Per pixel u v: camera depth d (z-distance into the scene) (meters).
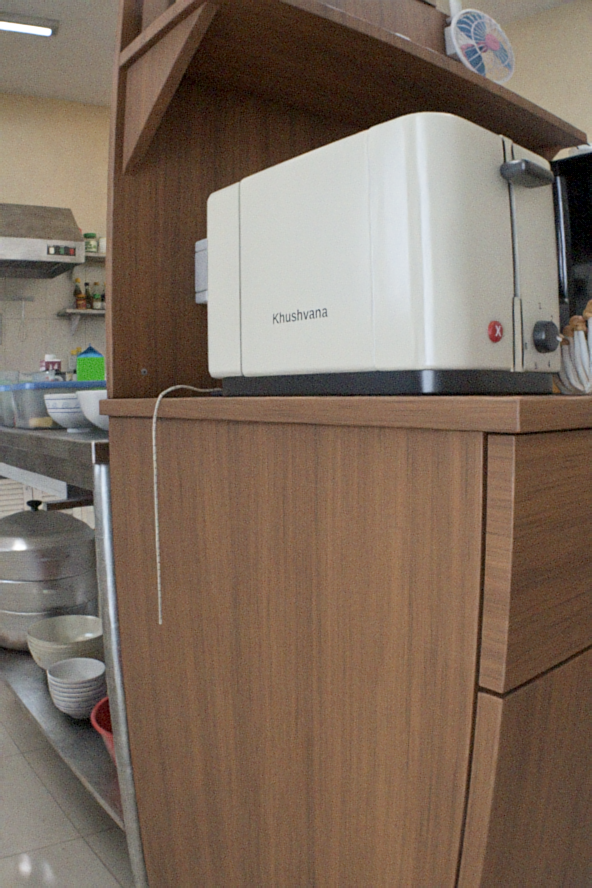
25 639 1.549
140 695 0.756
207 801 0.649
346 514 0.456
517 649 0.366
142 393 0.772
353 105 0.862
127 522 0.742
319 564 0.482
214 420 0.582
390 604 0.428
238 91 0.811
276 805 0.548
